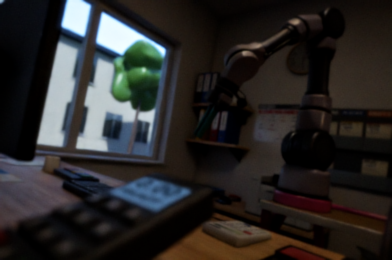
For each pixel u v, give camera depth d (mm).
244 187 2457
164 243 181
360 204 1871
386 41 1932
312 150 789
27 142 371
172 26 2398
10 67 451
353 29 2086
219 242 523
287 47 2418
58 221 179
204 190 222
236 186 2510
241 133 2568
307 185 784
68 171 1001
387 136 1821
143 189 227
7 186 694
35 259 138
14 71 432
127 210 184
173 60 2567
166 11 2326
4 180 749
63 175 937
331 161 825
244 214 1893
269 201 831
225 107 739
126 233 161
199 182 2791
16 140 372
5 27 519
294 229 1667
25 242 155
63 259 133
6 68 466
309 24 817
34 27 405
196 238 524
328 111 842
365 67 1991
